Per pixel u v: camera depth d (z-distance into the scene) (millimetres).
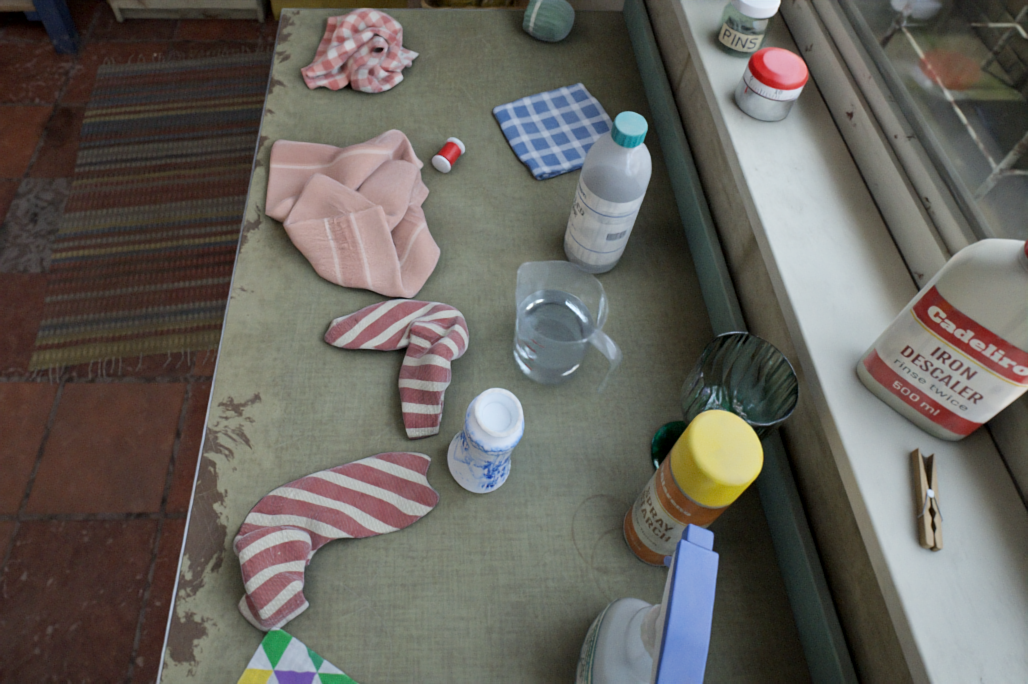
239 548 688
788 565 706
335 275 910
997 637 520
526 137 1071
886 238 738
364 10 1192
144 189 2128
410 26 1241
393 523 740
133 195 2114
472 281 926
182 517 1574
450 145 1036
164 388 1753
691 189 955
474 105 1124
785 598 708
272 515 741
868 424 616
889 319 679
